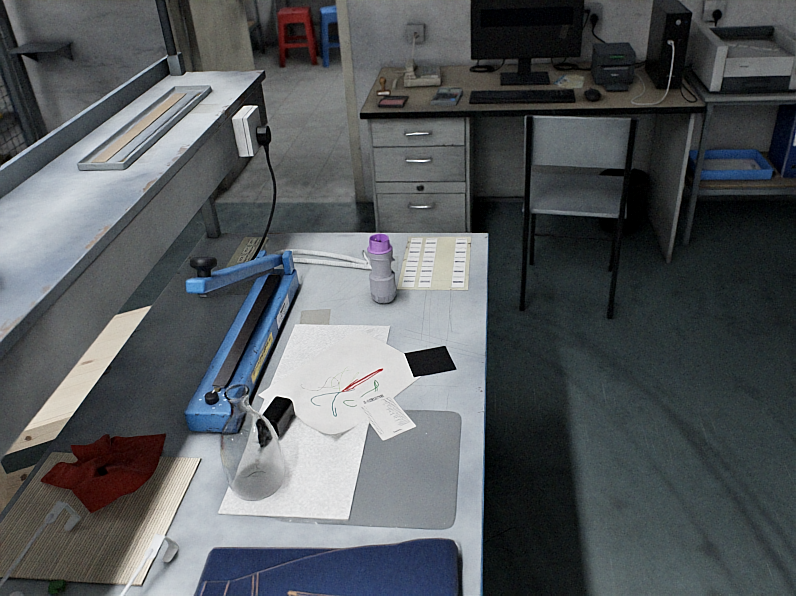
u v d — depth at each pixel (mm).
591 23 3363
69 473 1225
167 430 1342
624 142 2567
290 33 7253
